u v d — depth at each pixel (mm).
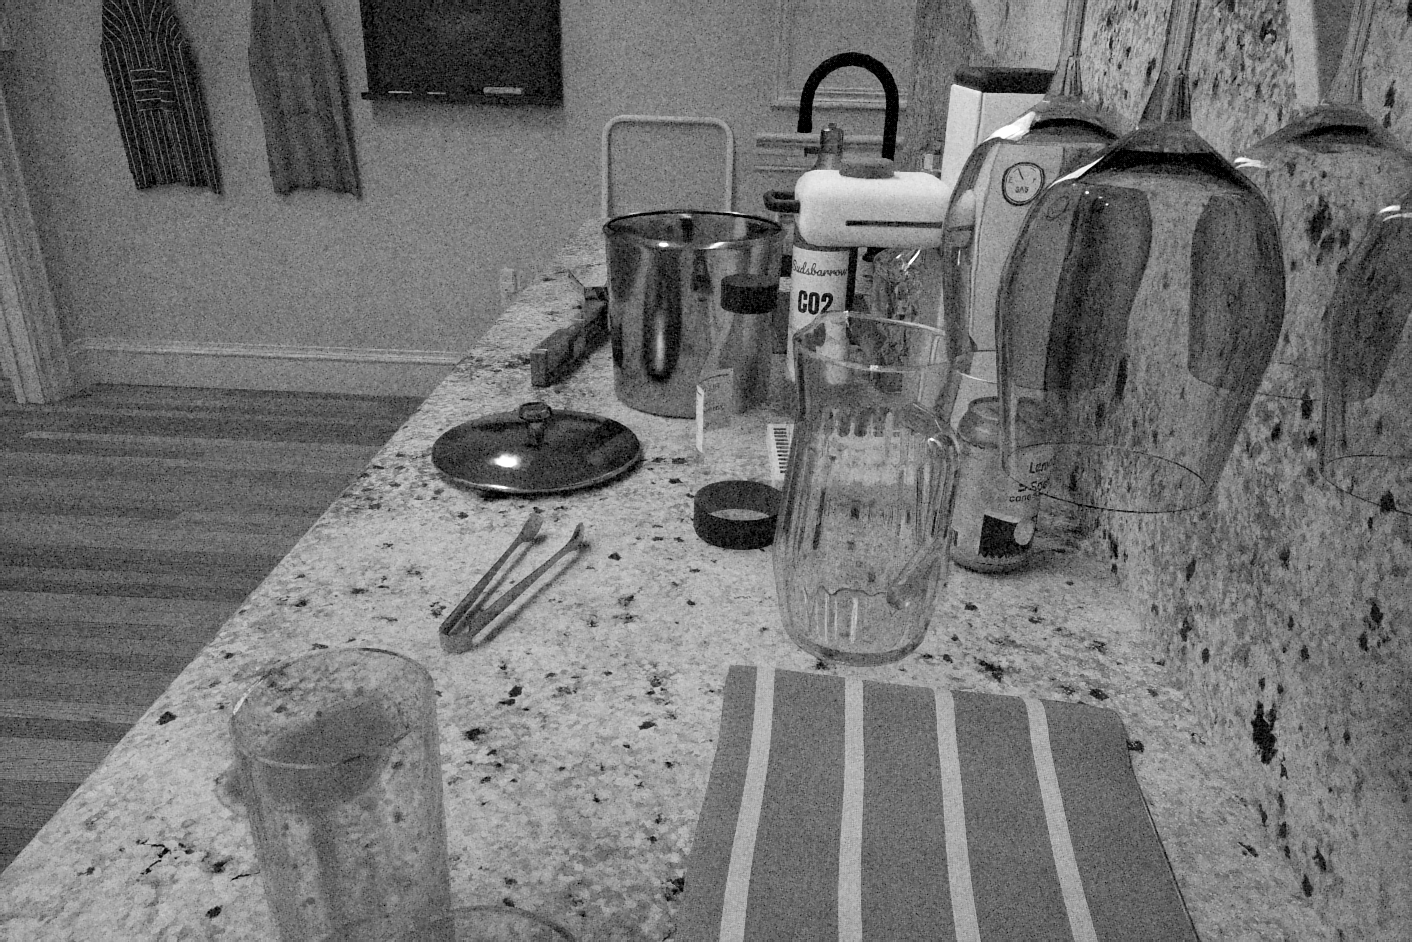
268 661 640
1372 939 433
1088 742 568
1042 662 658
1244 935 463
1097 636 687
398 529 806
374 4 3214
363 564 754
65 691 2093
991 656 663
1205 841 516
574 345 1197
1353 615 456
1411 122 431
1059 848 502
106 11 3200
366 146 3405
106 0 3187
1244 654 553
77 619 2338
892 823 515
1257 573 543
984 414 733
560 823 518
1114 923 460
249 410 3570
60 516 2804
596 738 579
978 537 746
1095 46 847
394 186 3453
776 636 679
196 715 590
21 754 1916
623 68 3260
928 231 800
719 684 628
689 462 940
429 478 895
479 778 547
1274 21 551
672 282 978
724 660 652
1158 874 489
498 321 1354
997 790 539
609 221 1054
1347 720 457
